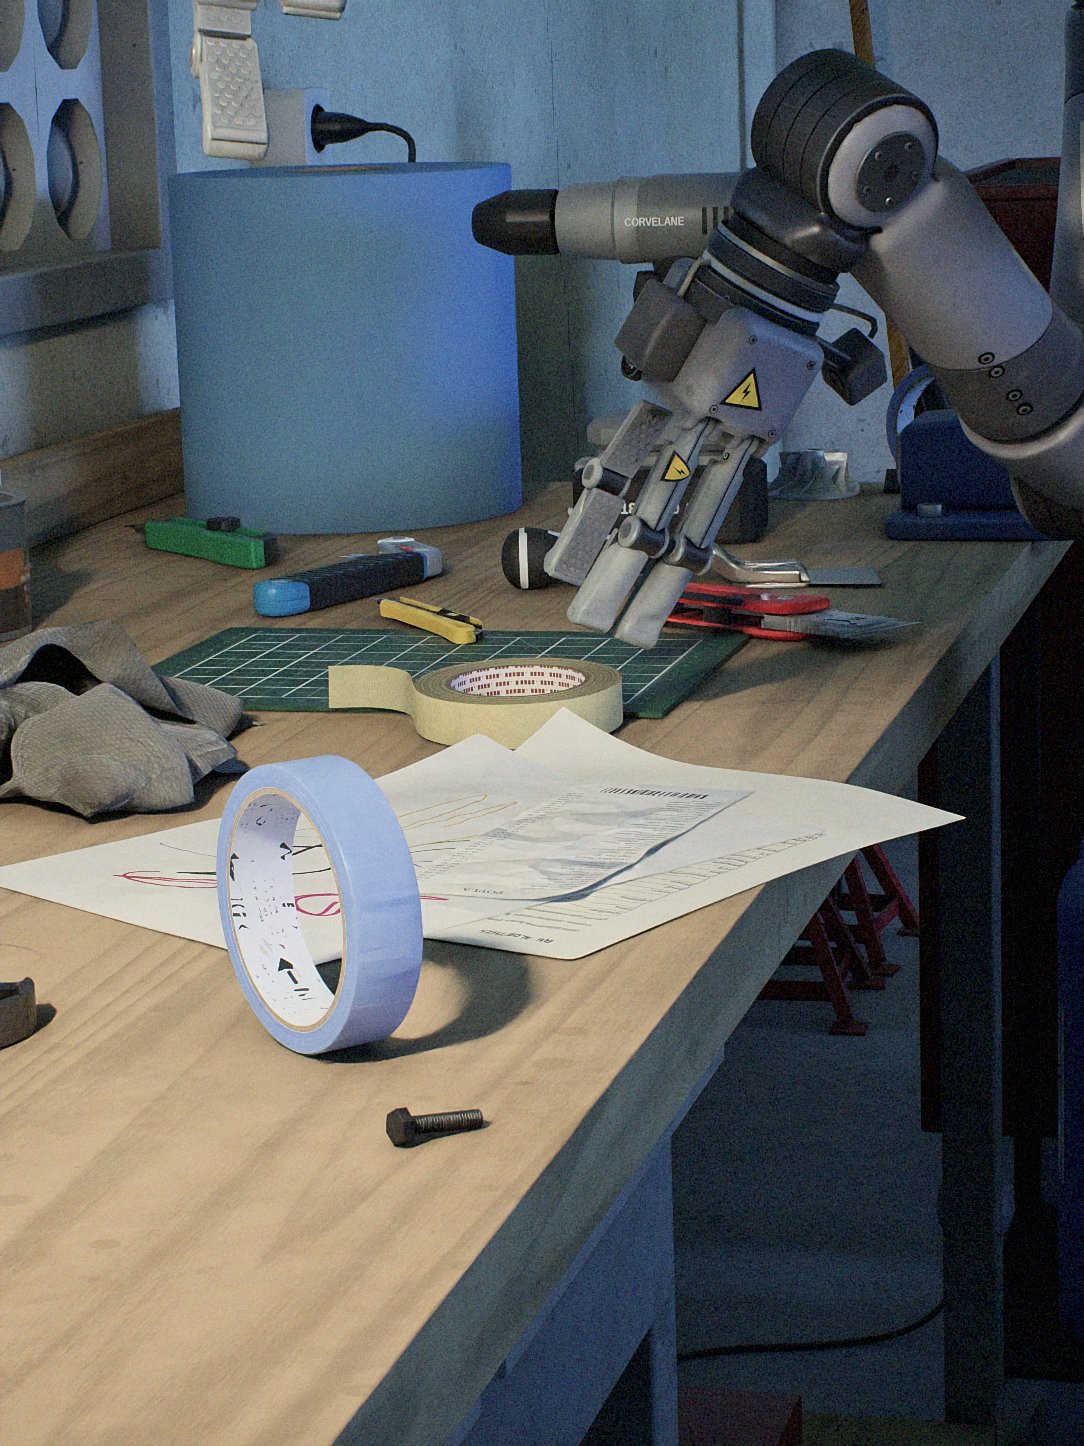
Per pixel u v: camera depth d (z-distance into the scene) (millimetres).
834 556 2111
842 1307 3189
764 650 1793
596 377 3924
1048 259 3044
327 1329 857
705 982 1190
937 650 1776
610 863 1324
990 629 1954
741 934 1252
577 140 3815
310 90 2751
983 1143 2448
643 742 1566
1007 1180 3285
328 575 1976
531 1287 963
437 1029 1117
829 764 1505
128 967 1206
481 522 2316
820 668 1736
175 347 2605
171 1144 1007
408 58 3181
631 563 1539
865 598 1949
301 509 2281
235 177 2268
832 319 5013
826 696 1662
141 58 2517
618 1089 1064
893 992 4236
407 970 1062
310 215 2240
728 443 1534
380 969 1055
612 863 1324
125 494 2420
